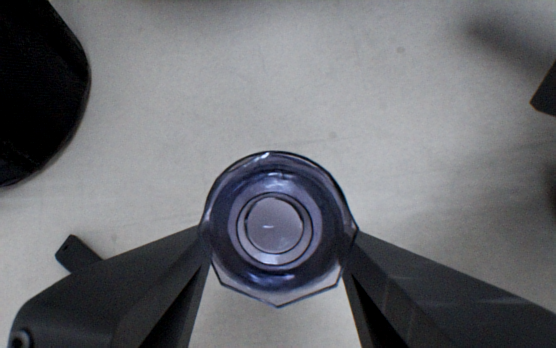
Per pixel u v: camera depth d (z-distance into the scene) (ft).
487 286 0.267
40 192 1.027
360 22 0.898
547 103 0.325
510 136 0.735
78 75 1.015
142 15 1.107
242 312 0.784
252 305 0.782
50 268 0.948
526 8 0.796
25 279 0.960
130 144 0.987
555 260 0.658
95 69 1.099
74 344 0.243
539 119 0.729
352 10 0.913
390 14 0.882
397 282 0.282
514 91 0.756
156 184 0.930
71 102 0.994
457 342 0.209
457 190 0.734
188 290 0.403
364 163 0.800
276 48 0.944
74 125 1.026
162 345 0.365
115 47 1.102
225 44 0.992
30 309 0.262
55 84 0.937
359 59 0.872
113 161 0.987
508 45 0.785
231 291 0.803
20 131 0.916
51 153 1.017
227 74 0.964
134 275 0.311
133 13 1.120
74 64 0.999
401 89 0.823
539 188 0.696
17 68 0.833
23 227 1.009
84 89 1.038
